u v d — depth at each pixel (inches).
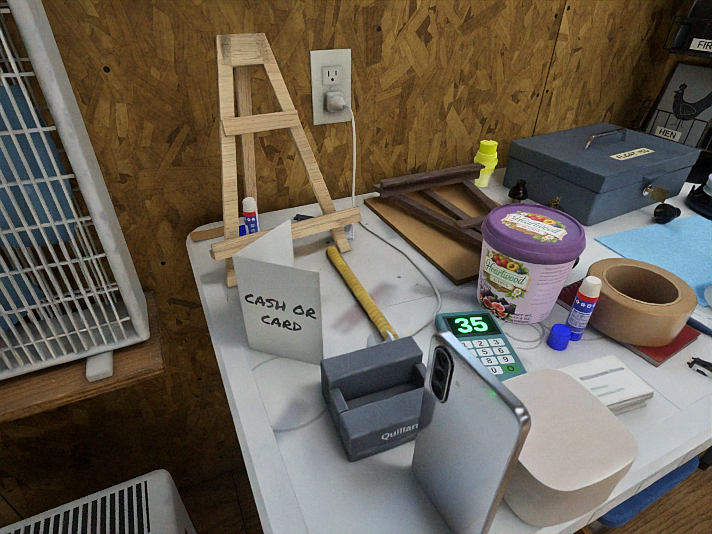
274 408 16.15
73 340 23.81
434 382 11.08
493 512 10.46
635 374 16.61
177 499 24.65
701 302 21.69
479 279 21.13
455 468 11.33
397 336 18.93
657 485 38.84
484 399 9.31
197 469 41.95
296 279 15.61
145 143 24.82
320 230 22.84
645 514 41.41
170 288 30.39
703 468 45.03
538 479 11.73
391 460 14.49
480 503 10.65
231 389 16.88
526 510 12.63
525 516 12.77
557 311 21.10
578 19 33.41
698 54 32.42
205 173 27.21
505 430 8.94
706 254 25.50
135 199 26.20
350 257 24.85
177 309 31.53
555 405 13.81
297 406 16.24
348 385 15.25
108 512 22.31
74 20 20.66
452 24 29.13
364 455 14.25
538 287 18.75
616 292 18.83
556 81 35.75
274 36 24.79
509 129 36.29
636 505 37.24
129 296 22.68
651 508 41.89
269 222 28.20
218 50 19.88
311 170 23.19
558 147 30.57
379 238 26.70
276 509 13.12
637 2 35.06
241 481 43.50
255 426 15.51
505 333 19.74
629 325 18.37
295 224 22.08
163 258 28.98
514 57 32.70
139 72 22.89
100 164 24.38
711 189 30.59
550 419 13.36
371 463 14.39
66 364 24.01
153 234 27.82
